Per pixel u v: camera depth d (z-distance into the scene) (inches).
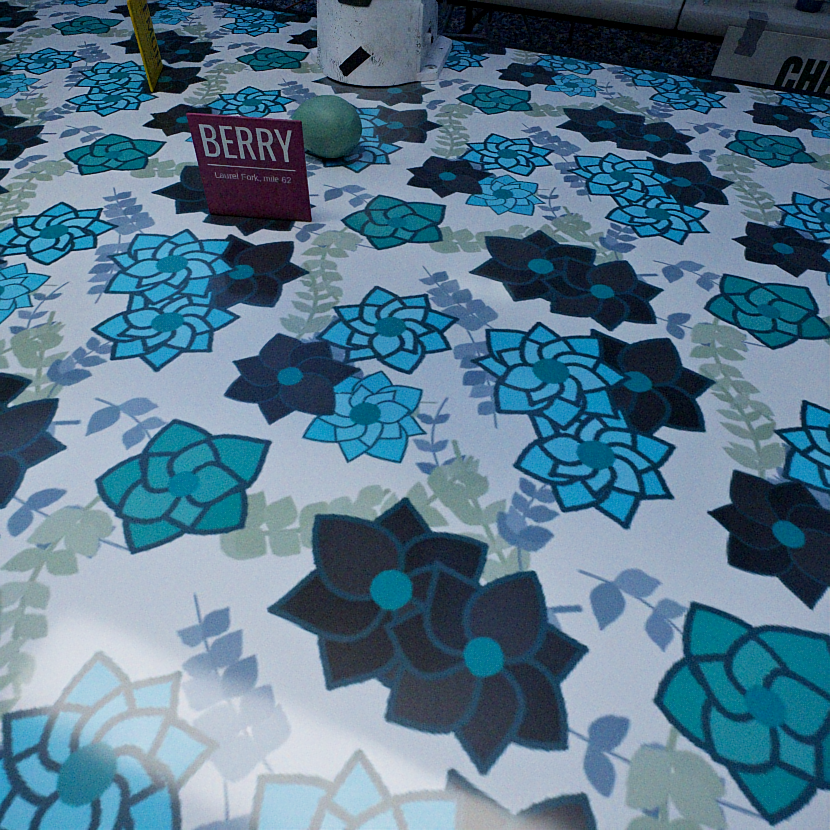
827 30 53.94
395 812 9.91
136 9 27.91
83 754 10.35
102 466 14.44
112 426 15.28
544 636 11.95
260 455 14.79
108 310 18.35
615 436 15.51
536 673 11.46
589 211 23.10
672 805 10.08
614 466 14.85
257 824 9.75
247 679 11.25
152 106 28.57
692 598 12.57
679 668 11.60
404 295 19.25
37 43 33.93
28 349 17.10
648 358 17.55
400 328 18.16
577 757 10.52
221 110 28.47
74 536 13.16
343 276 19.85
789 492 14.47
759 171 25.74
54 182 23.49
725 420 15.99
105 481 14.15
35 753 10.34
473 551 13.17
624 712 11.04
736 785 10.30
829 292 19.98
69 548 12.96
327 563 12.89
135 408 15.71
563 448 15.19
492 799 10.07
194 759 10.35
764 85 32.92
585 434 15.53
